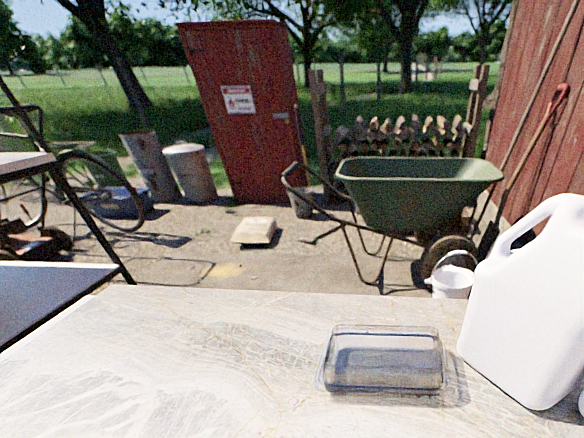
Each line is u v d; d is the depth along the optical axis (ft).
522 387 1.386
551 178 5.564
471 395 1.548
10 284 5.873
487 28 89.025
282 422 1.449
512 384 1.430
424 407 1.499
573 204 0.997
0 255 7.326
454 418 1.448
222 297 2.271
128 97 31.809
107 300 2.270
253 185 11.285
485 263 1.332
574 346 1.116
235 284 7.228
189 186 11.368
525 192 6.690
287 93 9.489
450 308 2.114
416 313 2.077
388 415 1.468
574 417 1.440
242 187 11.363
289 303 2.196
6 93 4.487
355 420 1.450
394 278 7.299
